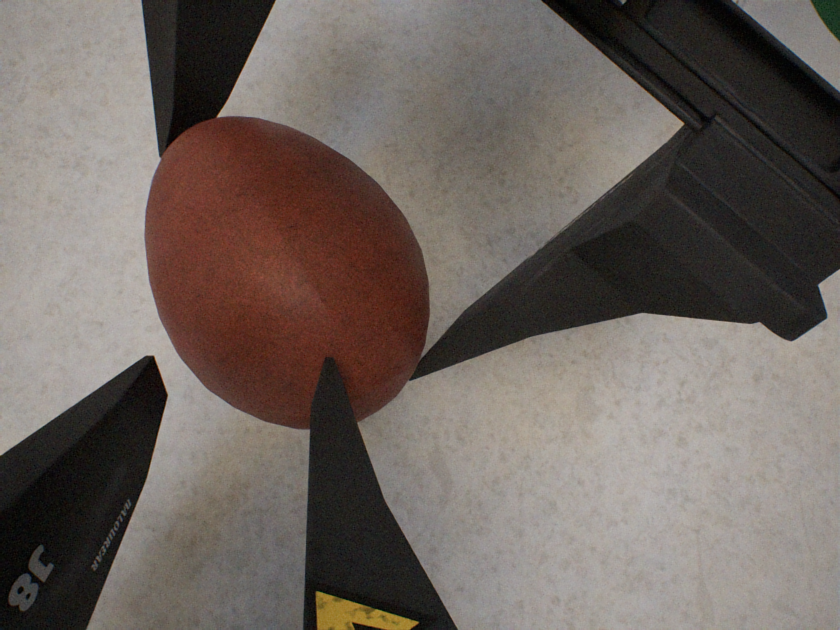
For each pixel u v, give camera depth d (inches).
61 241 9.34
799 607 8.44
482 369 9.05
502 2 10.36
